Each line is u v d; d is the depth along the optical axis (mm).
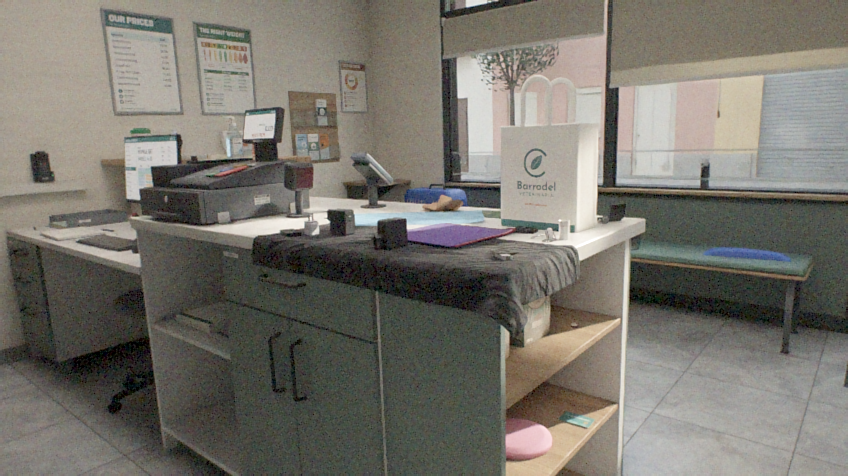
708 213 3472
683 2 3302
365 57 4974
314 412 1437
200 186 1753
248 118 2032
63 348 2860
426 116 4722
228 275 1601
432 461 1213
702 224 3505
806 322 3222
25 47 3027
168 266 2085
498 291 982
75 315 2889
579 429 1470
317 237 1440
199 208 1693
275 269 1445
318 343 1378
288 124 4401
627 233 1467
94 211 3315
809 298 3203
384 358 1258
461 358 1112
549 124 1381
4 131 2990
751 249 3068
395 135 4981
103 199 3402
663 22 3387
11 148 3020
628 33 3525
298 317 1414
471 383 1106
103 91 3347
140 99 3510
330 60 4669
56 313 2821
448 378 1143
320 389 1404
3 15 2940
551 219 1419
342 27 4737
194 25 3729
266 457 1630
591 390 1658
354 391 1318
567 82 1454
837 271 3098
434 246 1271
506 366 1256
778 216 3236
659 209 3658
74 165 3263
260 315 1527
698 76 3298
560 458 1343
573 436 1438
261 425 1619
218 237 1608
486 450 1109
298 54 4414
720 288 3498
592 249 1294
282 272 1427
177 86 3684
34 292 2859
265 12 4150
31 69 3058
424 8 4554
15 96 3013
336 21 4681
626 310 1576
